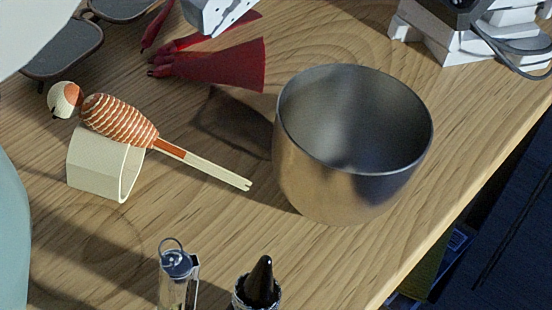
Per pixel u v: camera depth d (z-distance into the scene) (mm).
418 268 1046
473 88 508
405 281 1034
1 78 186
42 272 415
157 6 542
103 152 416
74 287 409
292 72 520
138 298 404
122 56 533
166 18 561
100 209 444
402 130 423
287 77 517
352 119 447
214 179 457
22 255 335
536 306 1291
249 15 525
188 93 507
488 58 527
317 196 392
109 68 525
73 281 411
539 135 1564
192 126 487
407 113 416
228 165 465
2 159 331
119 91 510
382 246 423
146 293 405
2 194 319
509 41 517
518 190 1466
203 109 496
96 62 529
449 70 520
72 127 488
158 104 501
